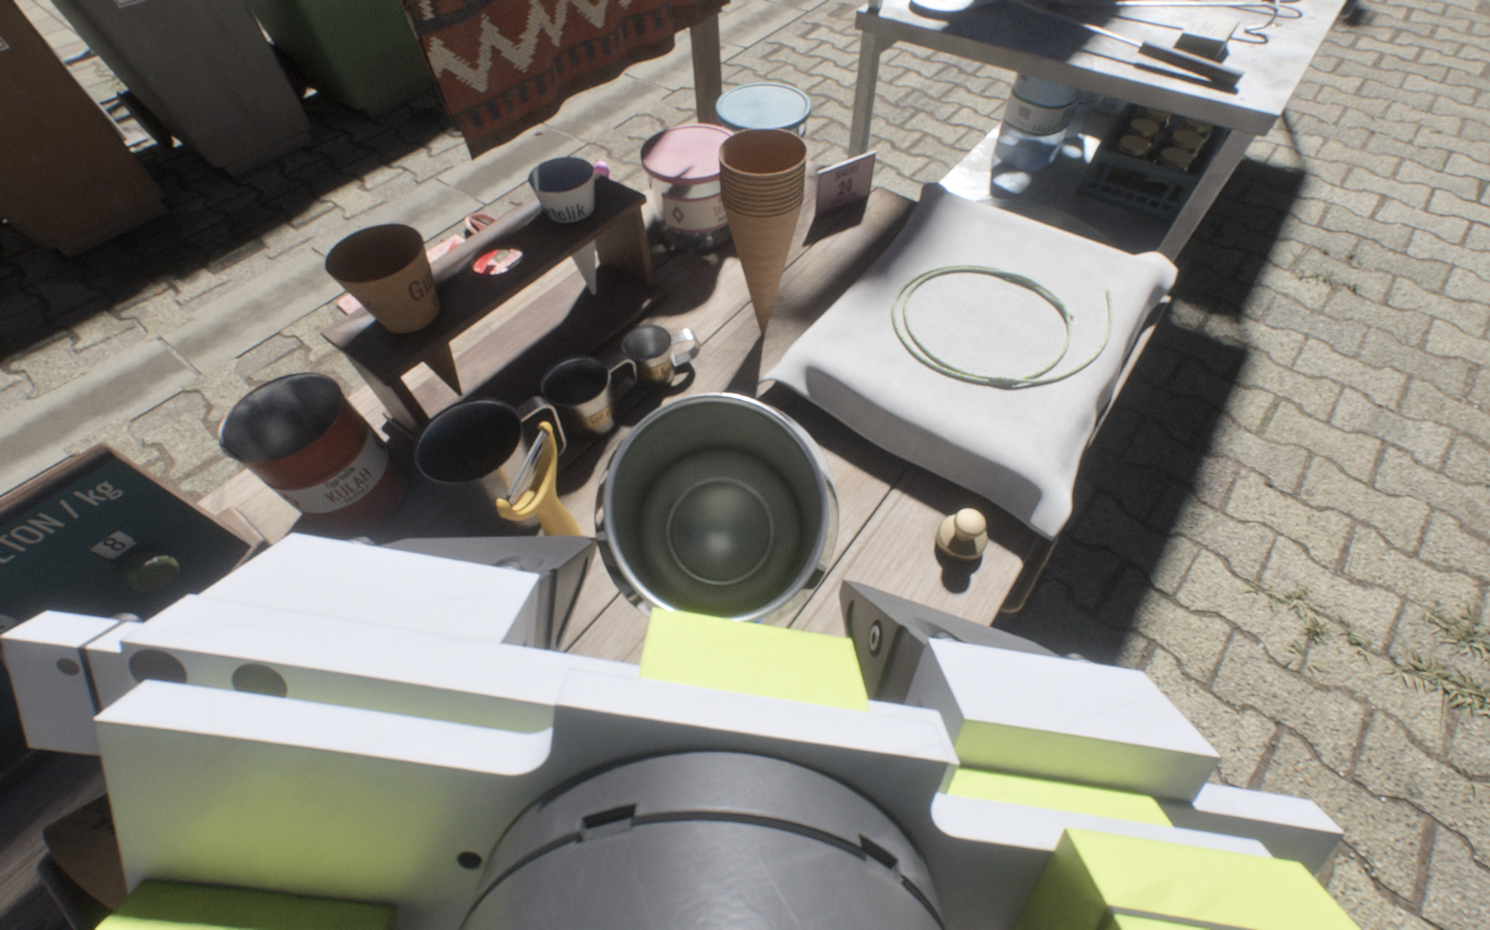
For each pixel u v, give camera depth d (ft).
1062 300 2.115
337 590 0.304
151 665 0.251
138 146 8.026
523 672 0.273
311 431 1.829
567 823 0.207
